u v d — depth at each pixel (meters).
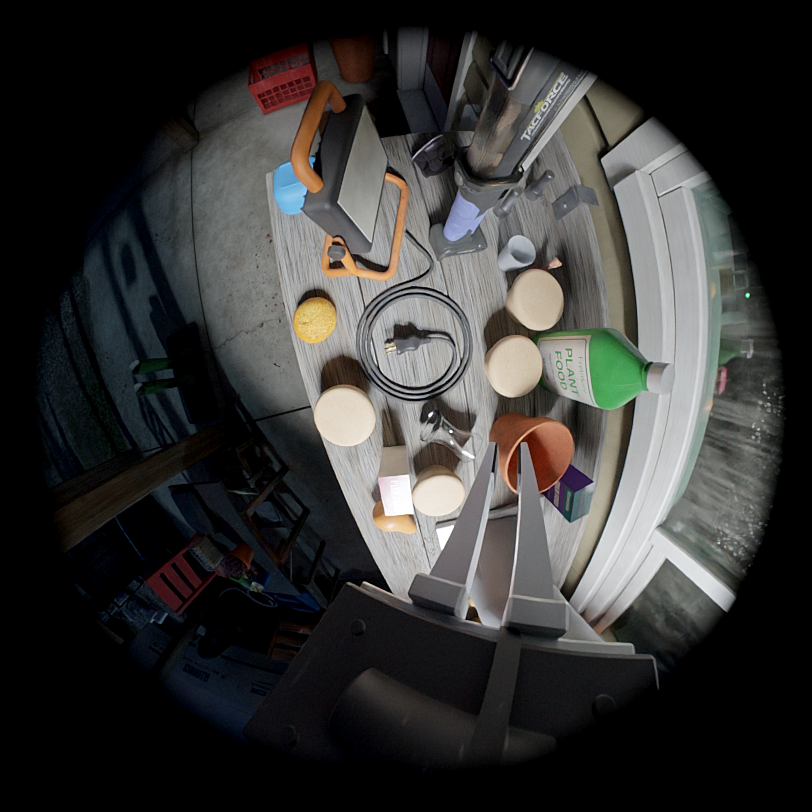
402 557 0.472
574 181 0.195
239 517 0.779
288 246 0.280
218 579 1.715
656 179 0.110
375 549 0.461
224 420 1.113
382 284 0.308
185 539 1.630
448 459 0.395
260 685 1.446
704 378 0.157
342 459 0.389
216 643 1.940
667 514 0.234
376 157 0.163
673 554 0.188
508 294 0.308
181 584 0.843
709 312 0.131
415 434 0.379
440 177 0.254
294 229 0.272
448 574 0.074
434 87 0.538
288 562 1.652
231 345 1.105
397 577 0.499
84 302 0.824
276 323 1.090
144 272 0.876
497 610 0.270
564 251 0.288
